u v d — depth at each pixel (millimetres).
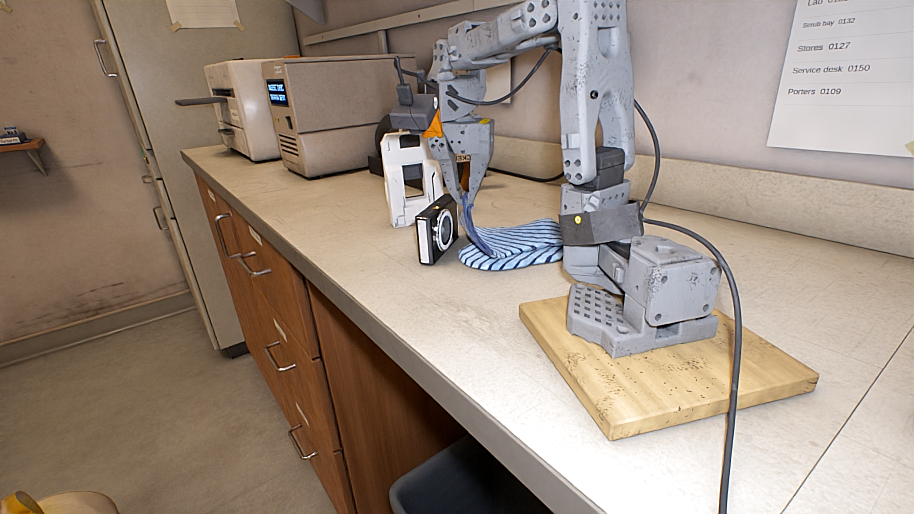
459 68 418
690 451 255
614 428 258
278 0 1595
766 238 532
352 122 962
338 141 957
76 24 1769
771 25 513
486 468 972
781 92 516
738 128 571
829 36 469
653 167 662
